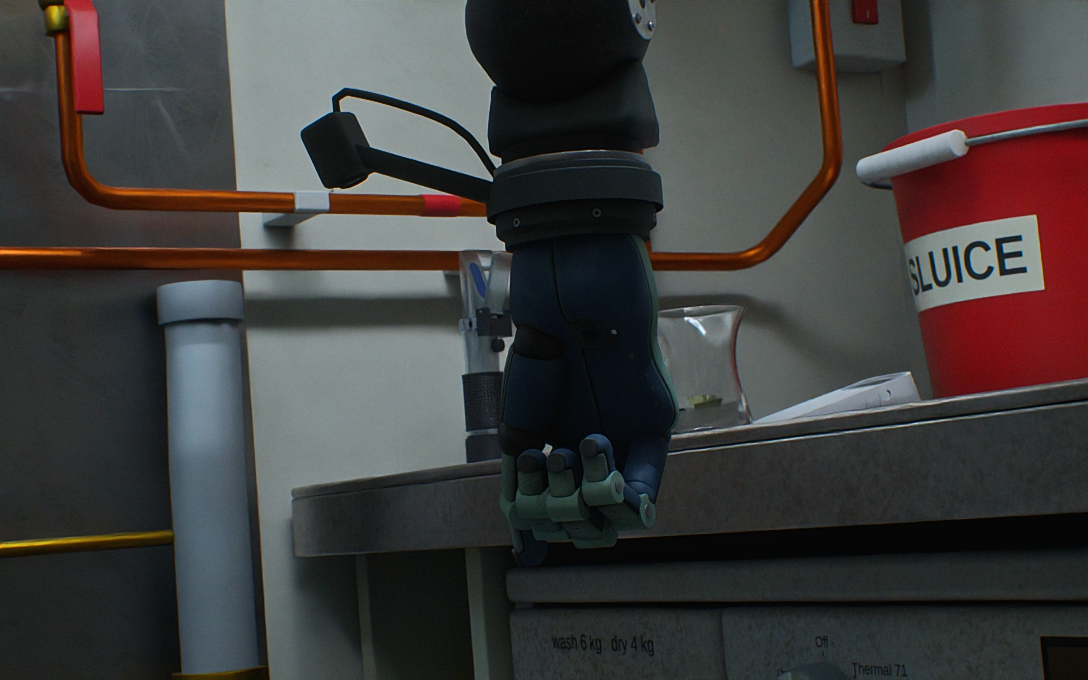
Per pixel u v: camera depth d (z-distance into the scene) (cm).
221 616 115.8
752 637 91.3
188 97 127.0
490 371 125.1
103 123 123.6
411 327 134.1
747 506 82.6
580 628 104.9
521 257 67.9
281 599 126.4
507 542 101.1
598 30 66.6
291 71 131.6
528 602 111.2
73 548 113.9
